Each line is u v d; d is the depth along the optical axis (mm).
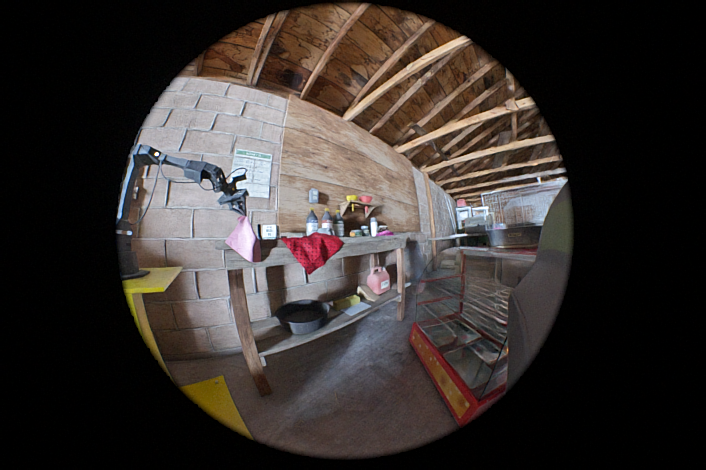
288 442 223
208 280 714
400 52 922
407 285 2198
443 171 3723
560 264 58
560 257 60
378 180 1817
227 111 790
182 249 624
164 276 271
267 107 1010
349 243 869
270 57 818
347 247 857
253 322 770
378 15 568
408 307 1482
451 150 2875
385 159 1991
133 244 390
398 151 2359
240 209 487
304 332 698
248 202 930
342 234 1174
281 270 1046
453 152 2957
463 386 314
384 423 325
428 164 3072
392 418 344
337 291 1351
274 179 1060
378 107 1709
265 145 1013
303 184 1161
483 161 3553
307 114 1216
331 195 1332
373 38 822
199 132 673
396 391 498
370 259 1669
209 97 671
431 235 3034
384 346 899
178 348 471
